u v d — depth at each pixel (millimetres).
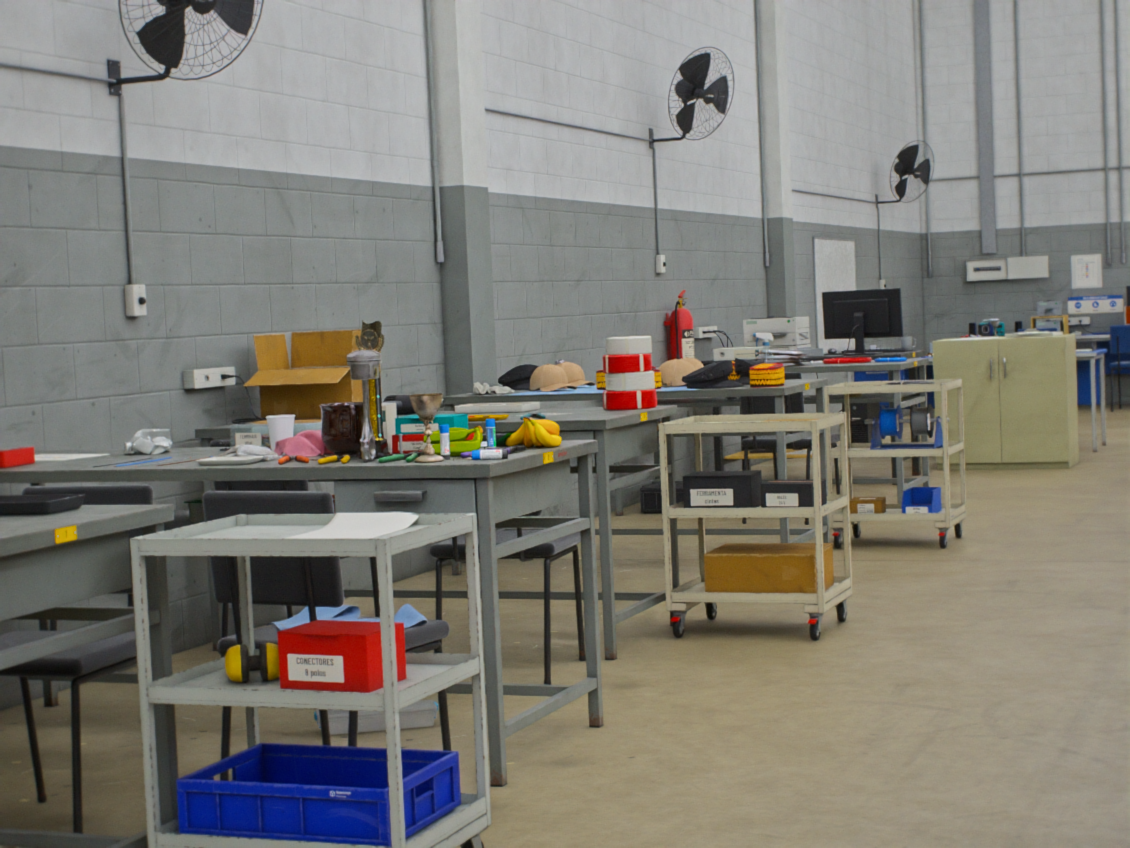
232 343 8009
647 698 6301
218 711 6406
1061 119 20504
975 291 20952
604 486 6973
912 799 4895
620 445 7224
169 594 7545
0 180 6644
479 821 4375
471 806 4337
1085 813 4692
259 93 8249
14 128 6719
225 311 7964
